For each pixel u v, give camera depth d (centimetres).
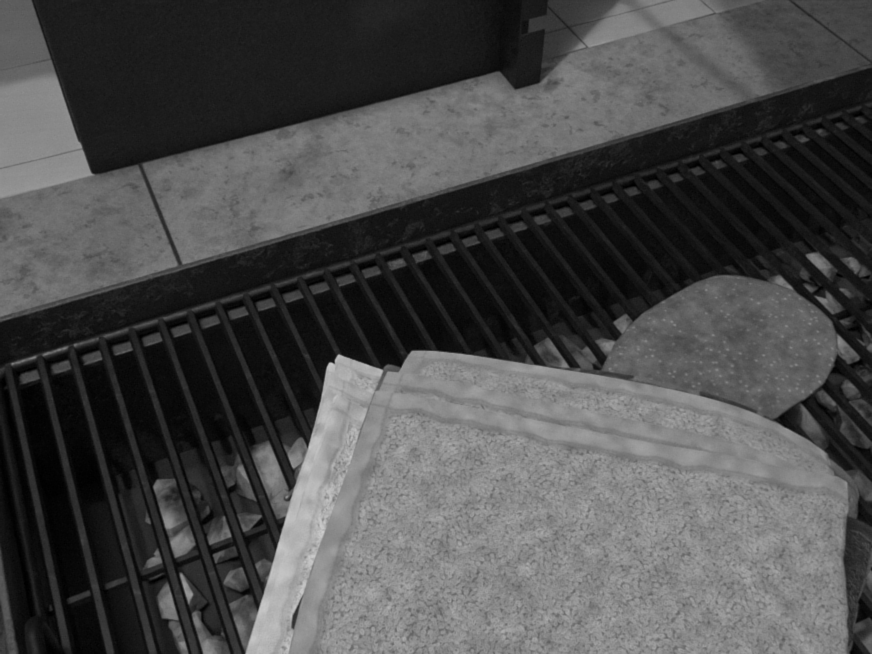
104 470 51.2
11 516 50.4
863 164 78.8
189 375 63.5
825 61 223.2
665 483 43.5
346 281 61.4
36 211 189.3
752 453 45.1
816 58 224.0
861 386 55.2
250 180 195.7
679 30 231.9
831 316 58.6
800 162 75.1
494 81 218.4
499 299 59.4
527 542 41.5
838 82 70.4
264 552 62.5
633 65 222.5
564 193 66.0
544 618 39.2
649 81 218.4
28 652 40.6
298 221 187.8
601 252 72.6
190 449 68.6
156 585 61.0
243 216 188.7
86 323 57.0
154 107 192.2
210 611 59.9
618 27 232.8
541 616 39.3
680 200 65.8
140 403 63.4
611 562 40.9
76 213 189.0
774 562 41.1
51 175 196.4
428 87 216.3
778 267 61.4
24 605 46.4
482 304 71.0
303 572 45.6
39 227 186.3
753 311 57.8
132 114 191.3
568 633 38.8
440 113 210.6
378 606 39.8
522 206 65.1
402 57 208.1
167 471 67.4
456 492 43.1
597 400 47.5
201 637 57.4
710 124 67.8
